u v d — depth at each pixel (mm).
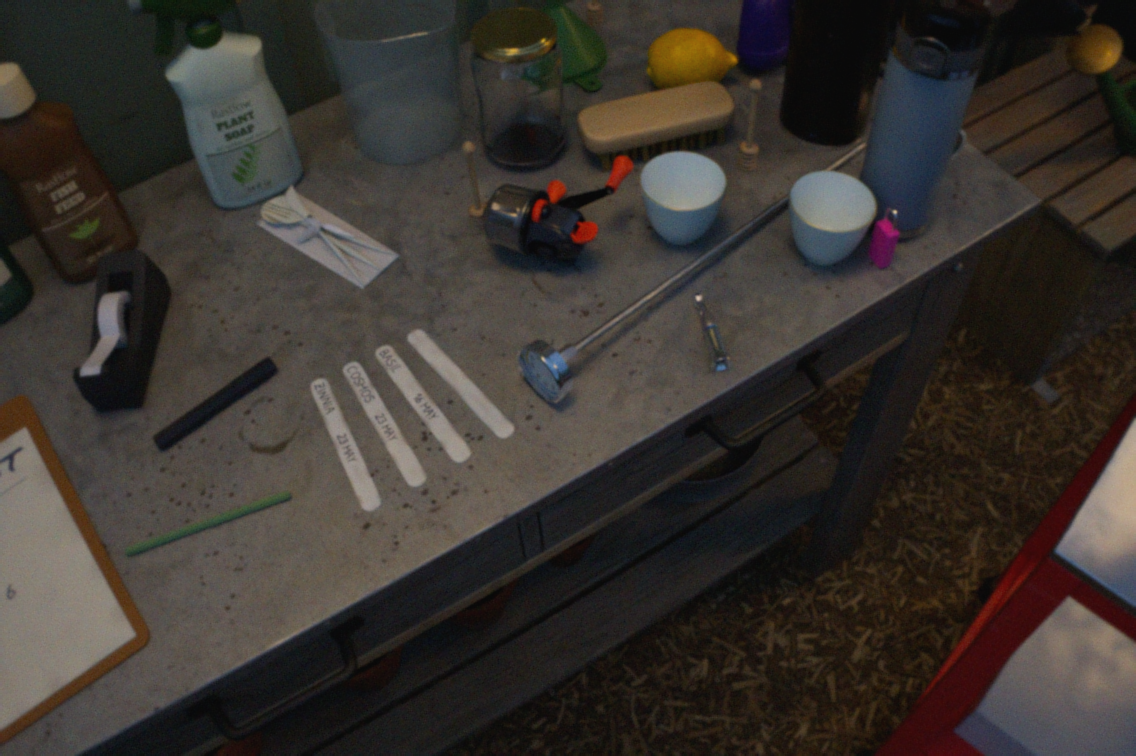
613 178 895
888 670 1517
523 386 846
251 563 753
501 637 1390
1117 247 1509
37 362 894
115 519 783
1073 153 1639
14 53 892
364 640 854
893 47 788
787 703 1497
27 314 935
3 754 660
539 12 935
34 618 724
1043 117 1704
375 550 756
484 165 1024
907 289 906
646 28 1168
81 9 903
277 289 932
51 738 668
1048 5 620
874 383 1195
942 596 1588
